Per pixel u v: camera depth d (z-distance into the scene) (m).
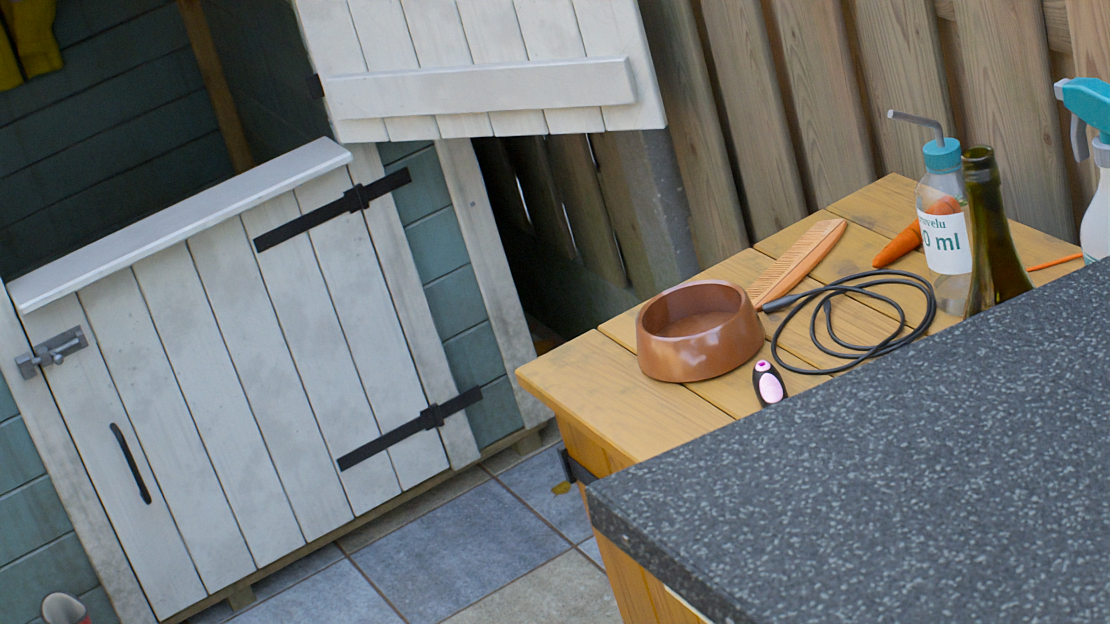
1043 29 1.915
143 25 4.024
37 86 3.903
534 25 2.558
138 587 2.771
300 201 2.789
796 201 2.511
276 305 2.806
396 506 3.053
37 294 2.520
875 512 1.091
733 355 1.760
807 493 1.119
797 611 1.003
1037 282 1.803
